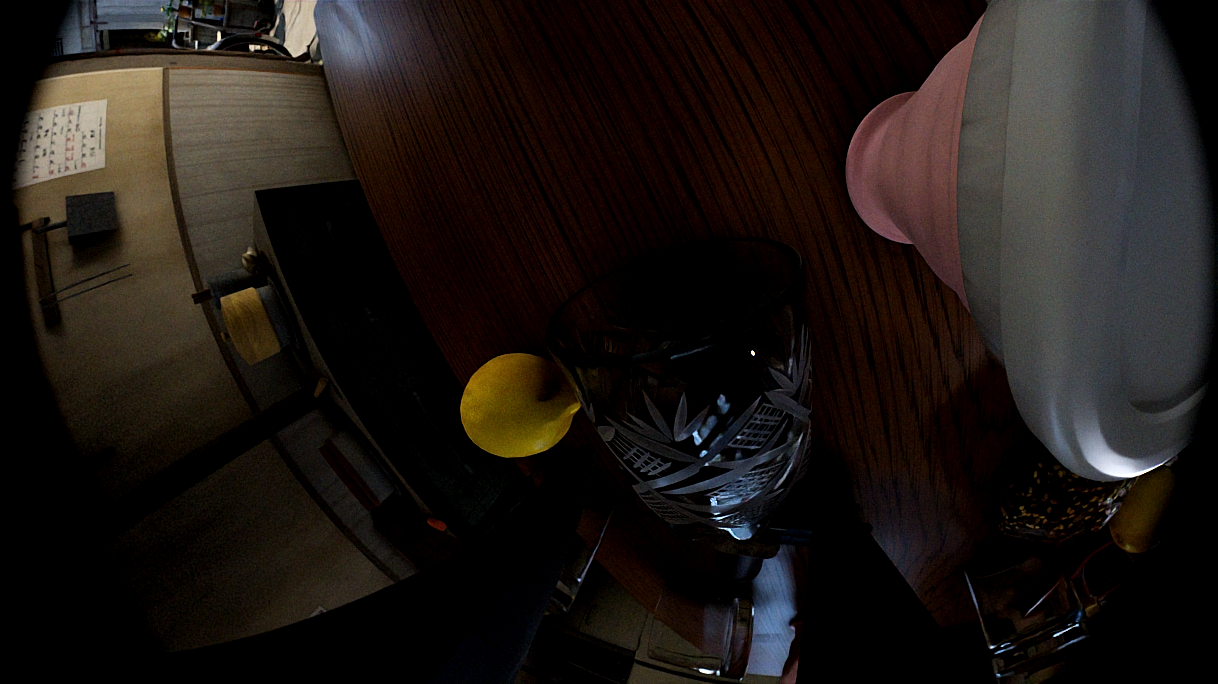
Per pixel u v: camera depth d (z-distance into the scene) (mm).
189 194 649
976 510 94
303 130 1157
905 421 104
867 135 81
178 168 607
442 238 181
